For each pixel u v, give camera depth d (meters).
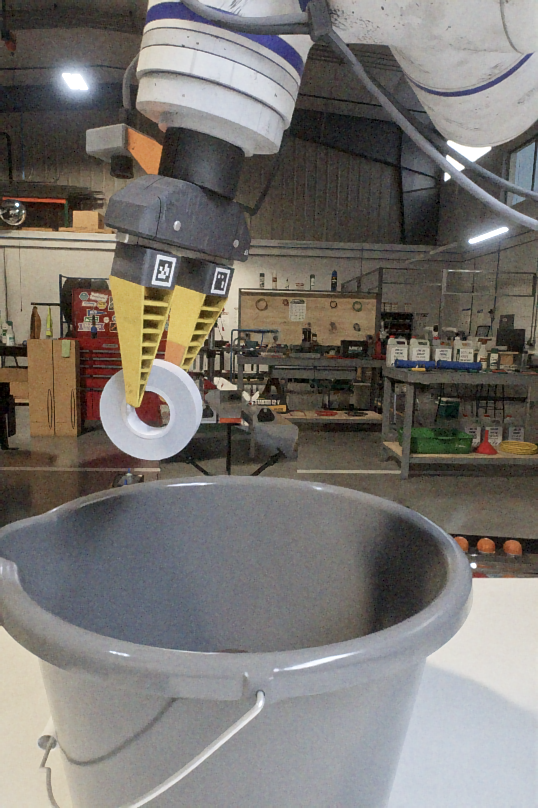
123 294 0.339
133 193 0.318
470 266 12.986
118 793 0.317
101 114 14.377
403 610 0.463
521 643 0.716
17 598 0.314
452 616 0.315
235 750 0.289
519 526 3.500
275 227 15.069
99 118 14.408
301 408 8.671
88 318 6.639
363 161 14.974
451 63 0.308
